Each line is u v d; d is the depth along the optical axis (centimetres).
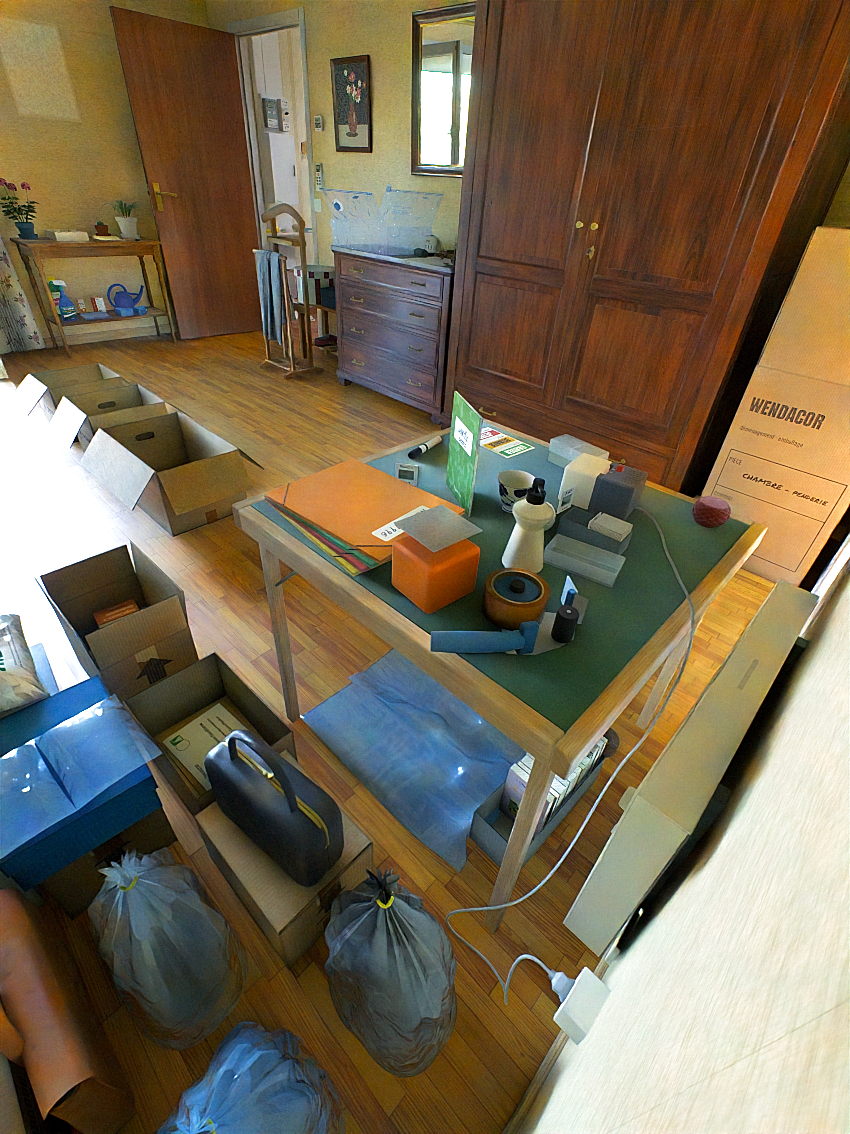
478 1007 96.9
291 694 138.0
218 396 346.8
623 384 226.8
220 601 183.2
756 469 200.0
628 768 139.3
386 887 75.1
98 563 146.2
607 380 231.0
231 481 214.3
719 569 96.2
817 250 163.5
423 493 106.5
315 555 92.2
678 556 99.0
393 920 76.4
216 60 377.9
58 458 262.4
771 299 198.3
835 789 28.7
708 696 81.8
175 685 133.0
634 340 216.4
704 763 72.0
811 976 18.5
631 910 78.2
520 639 72.6
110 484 207.0
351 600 85.2
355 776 132.8
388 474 112.4
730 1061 20.7
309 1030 92.9
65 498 232.2
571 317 230.7
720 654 176.6
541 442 139.8
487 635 72.1
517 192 225.7
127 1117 81.6
